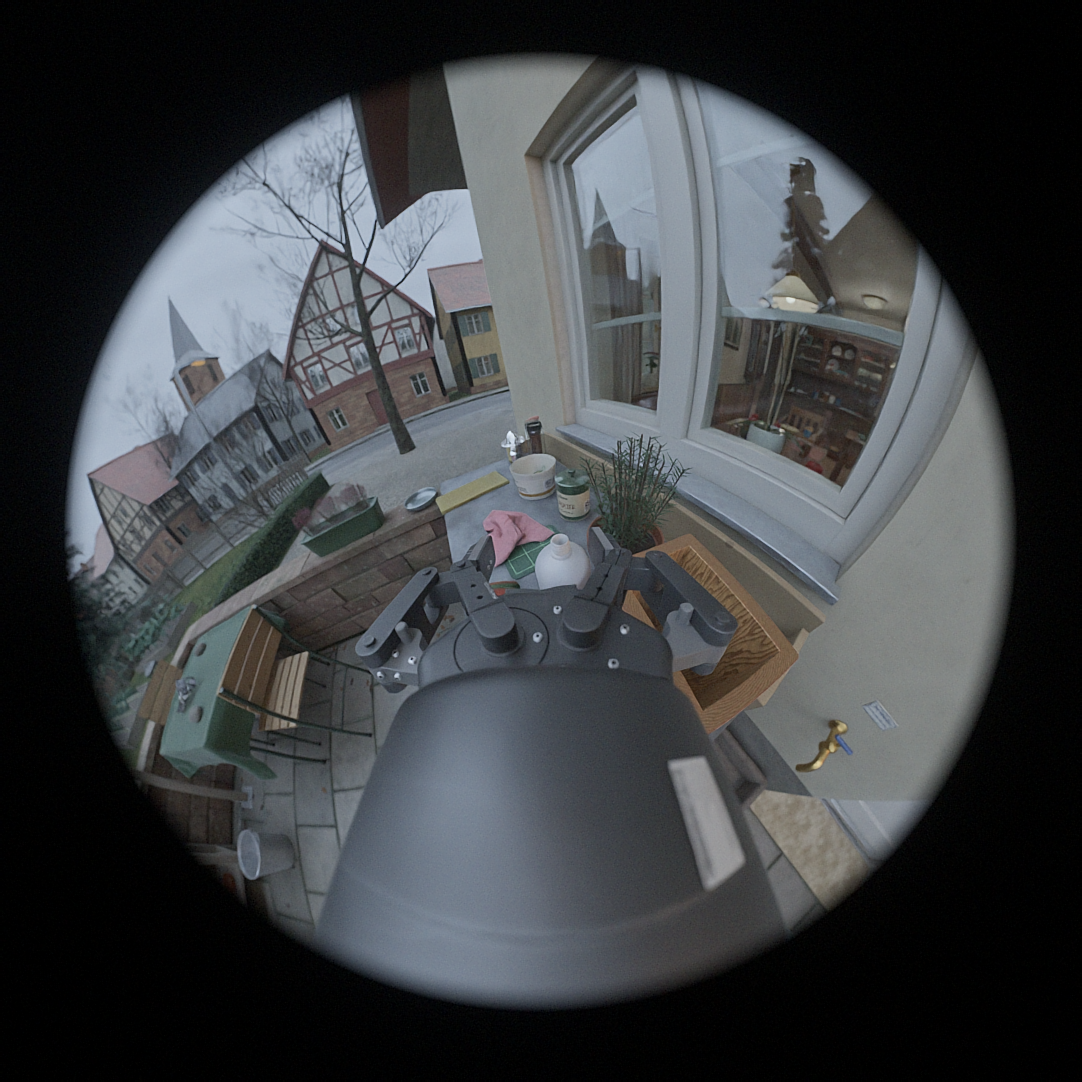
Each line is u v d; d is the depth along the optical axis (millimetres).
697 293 304
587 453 738
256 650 494
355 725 872
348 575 1096
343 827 419
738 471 432
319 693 999
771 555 336
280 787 459
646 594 106
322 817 423
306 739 747
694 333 367
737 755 485
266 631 583
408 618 79
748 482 417
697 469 545
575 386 892
